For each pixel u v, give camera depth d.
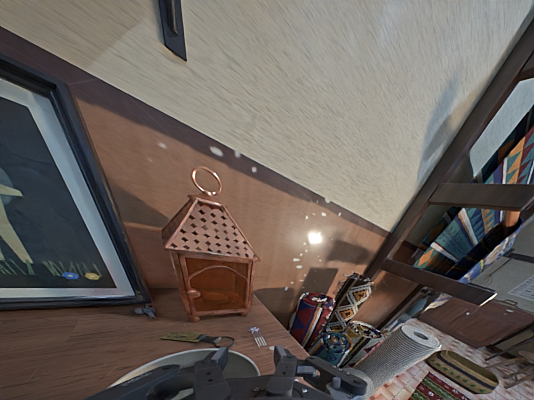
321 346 0.440
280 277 0.476
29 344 0.167
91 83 0.159
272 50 0.198
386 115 0.313
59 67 0.147
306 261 0.484
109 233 0.209
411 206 0.540
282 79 0.217
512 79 0.353
